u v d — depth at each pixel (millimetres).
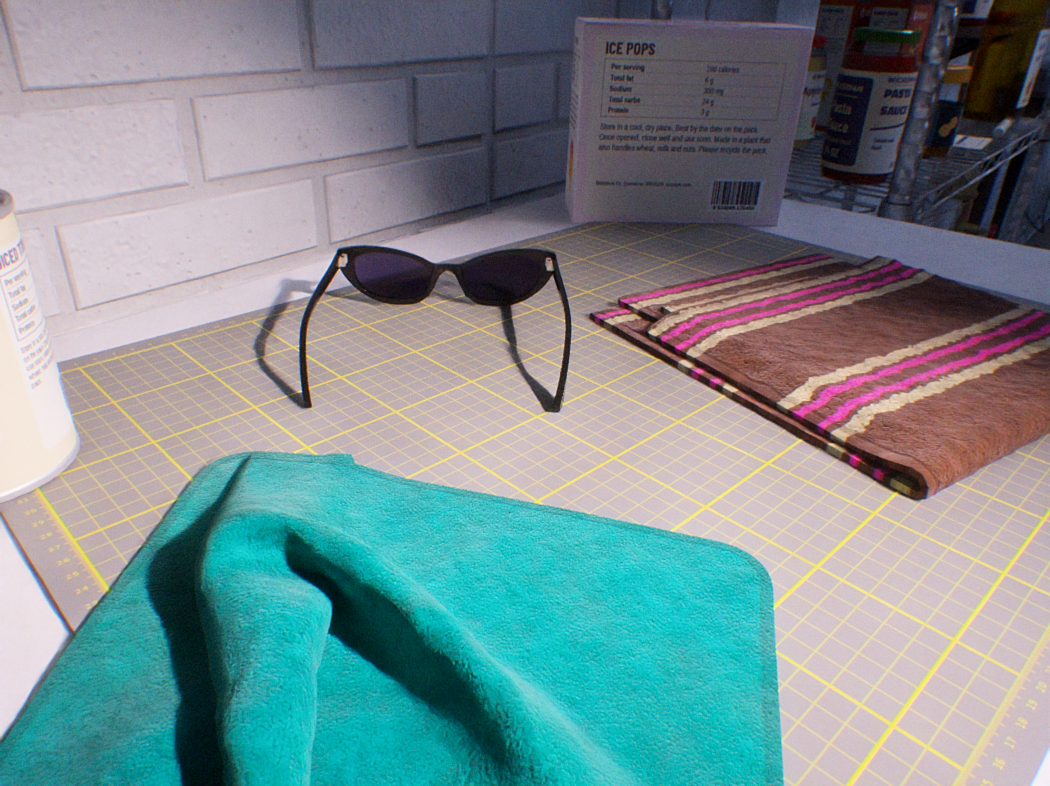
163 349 445
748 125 670
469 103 808
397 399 401
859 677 249
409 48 726
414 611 232
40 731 222
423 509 316
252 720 198
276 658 216
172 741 211
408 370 431
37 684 241
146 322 484
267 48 620
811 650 258
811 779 217
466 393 409
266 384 411
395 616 237
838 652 258
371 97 711
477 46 790
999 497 339
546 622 263
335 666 244
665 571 287
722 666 248
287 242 693
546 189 961
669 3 921
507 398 406
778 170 689
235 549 256
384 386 413
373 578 242
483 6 779
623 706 233
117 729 218
